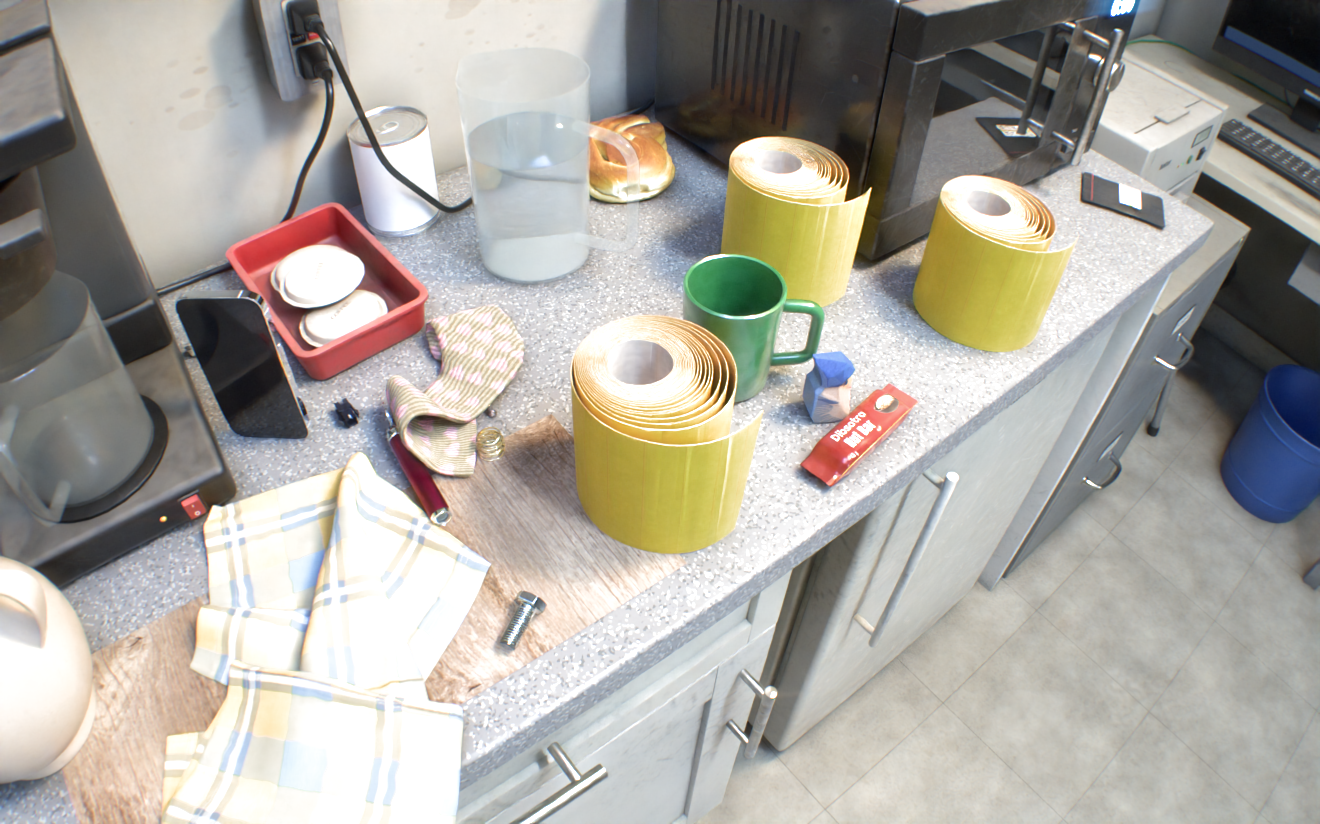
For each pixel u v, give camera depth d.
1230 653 1.482
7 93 0.373
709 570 0.566
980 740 1.370
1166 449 1.878
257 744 0.448
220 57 0.668
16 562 0.414
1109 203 0.930
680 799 0.997
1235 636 1.510
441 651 0.509
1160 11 1.898
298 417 0.609
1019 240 0.666
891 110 0.693
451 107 0.867
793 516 0.601
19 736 0.361
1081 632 1.524
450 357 0.679
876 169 0.739
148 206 0.704
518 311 0.746
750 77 0.817
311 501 0.585
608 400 0.515
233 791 0.428
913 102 0.679
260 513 0.569
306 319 0.699
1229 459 1.786
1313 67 1.471
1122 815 1.260
